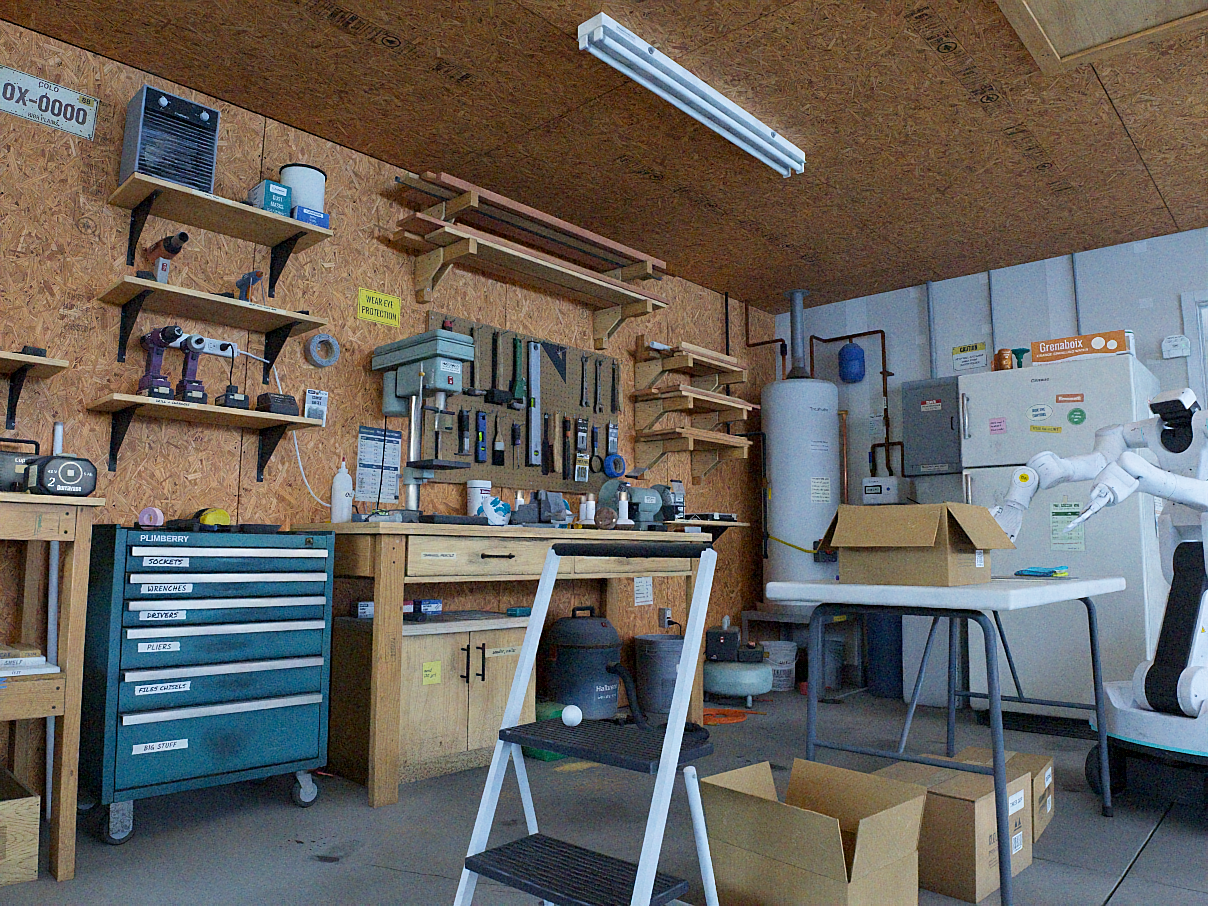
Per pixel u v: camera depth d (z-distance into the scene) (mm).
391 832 2328
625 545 1678
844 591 1963
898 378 5031
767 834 1599
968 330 4758
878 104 2954
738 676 4247
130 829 2155
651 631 4479
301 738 2504
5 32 2440
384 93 2922
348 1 2408
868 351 5185
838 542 1985
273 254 3055
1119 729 2515
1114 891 1914
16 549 2384
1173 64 2621
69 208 2555
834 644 4865
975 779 2049
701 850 1428
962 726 3789
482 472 3681
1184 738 2317
